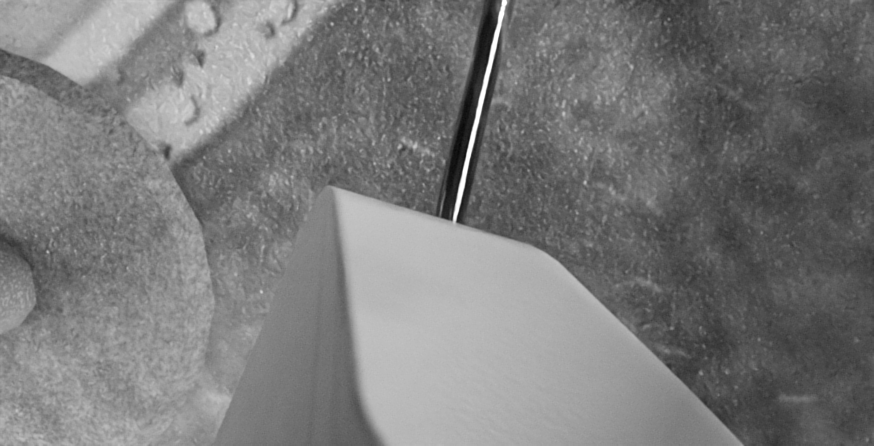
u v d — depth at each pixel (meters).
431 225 0.105
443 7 0.281
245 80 0.302
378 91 0.291
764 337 0.273
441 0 0.281
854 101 0.255
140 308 0.323
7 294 0.328
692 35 0.263
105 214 0.320
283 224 0.307
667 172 0.272
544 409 0.090
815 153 0.260
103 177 0.318
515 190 0.285
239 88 0.303
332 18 0.291
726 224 0.270
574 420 0.089
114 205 0.319
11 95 0.322
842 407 0.270
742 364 0.276
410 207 0.295
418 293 0.097
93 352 0.331
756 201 0.267
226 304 0.318
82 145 0.318
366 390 0.086
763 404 0.276
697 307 0.276
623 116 0.272
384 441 0.083
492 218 0.288
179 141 0.312
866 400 0.268
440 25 0.282
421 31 0.284
